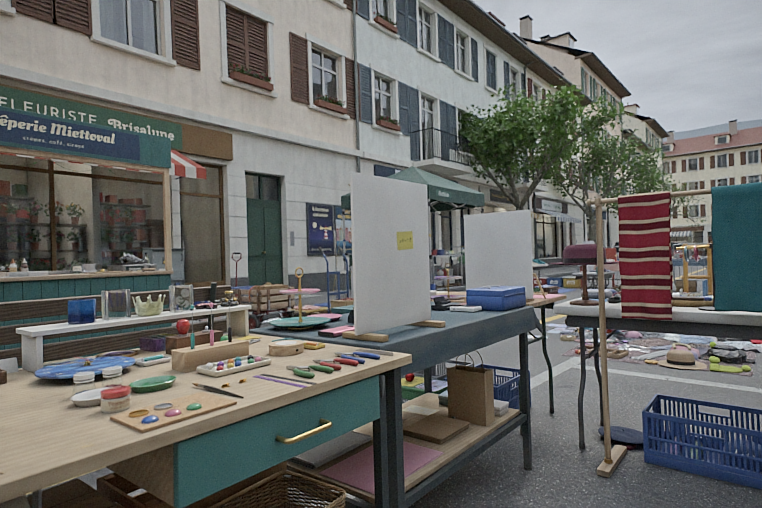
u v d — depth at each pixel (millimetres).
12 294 3499
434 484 1577
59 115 7848
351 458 1707
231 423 809
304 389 924
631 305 2097
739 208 1867
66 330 1171
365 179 1446
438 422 1986
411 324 1695
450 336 1620
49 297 3670
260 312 6524
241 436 820
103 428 736
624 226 2109
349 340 1424
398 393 1190
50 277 3665
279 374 1036
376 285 1473
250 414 827
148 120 8948
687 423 2139
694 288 10767
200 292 2899
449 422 1983
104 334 3957
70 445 673
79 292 3825
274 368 1094
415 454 1725
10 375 1126
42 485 595
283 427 890
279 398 877
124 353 1313
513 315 2026
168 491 752
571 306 2339
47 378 1006
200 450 761
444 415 2141
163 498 762
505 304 2031
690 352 4027
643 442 2248
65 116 7913
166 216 4377
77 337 3807
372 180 1472
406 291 1596
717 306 1906
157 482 774
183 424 739
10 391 981
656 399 2471
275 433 875
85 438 698
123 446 667
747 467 2102
